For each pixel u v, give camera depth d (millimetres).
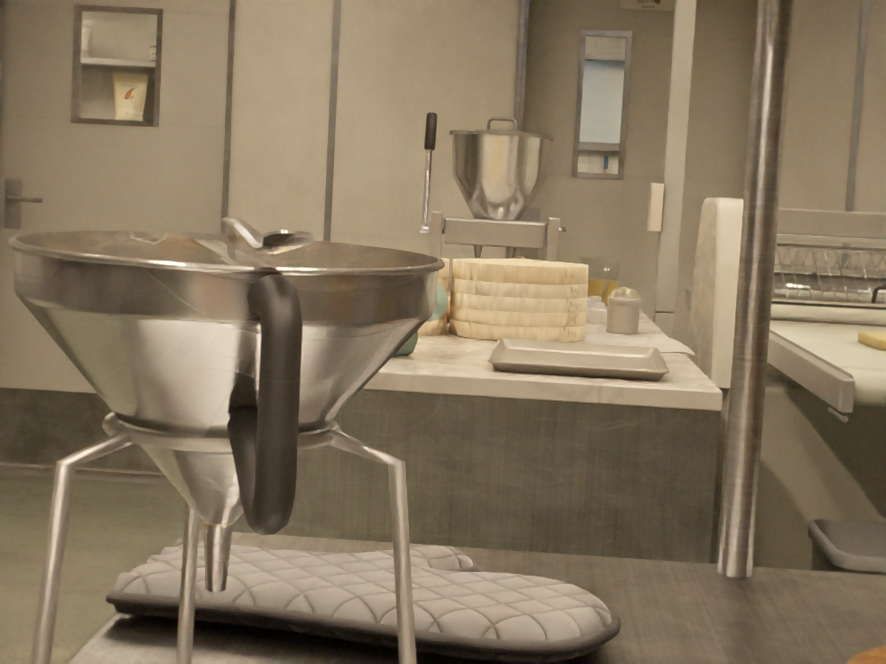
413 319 619
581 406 2209
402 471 642
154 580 907
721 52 5417
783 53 1058
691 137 5449
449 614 862
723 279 3057
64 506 603
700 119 5442
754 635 947
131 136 5565
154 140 5562
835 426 3027
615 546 2224
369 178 5405
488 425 2219
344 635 877
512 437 2219
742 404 1080
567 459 2217
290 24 5373
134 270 568
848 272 3225
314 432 644
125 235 718
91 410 5664
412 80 5365
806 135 5304
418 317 623
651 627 952
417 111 5374
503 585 926
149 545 4619
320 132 5400
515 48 5335
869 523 2555
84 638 3668
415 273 610
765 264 1070
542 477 2221
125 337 581
